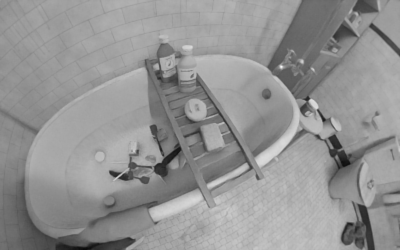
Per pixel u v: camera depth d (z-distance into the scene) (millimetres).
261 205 932
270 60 974
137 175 809
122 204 715
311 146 1180
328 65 729
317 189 1002
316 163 1108
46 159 450
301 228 861
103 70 509
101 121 680
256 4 444
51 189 435
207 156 410
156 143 901
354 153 937
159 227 828
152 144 896
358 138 850
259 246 809
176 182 809
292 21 574
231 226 864
